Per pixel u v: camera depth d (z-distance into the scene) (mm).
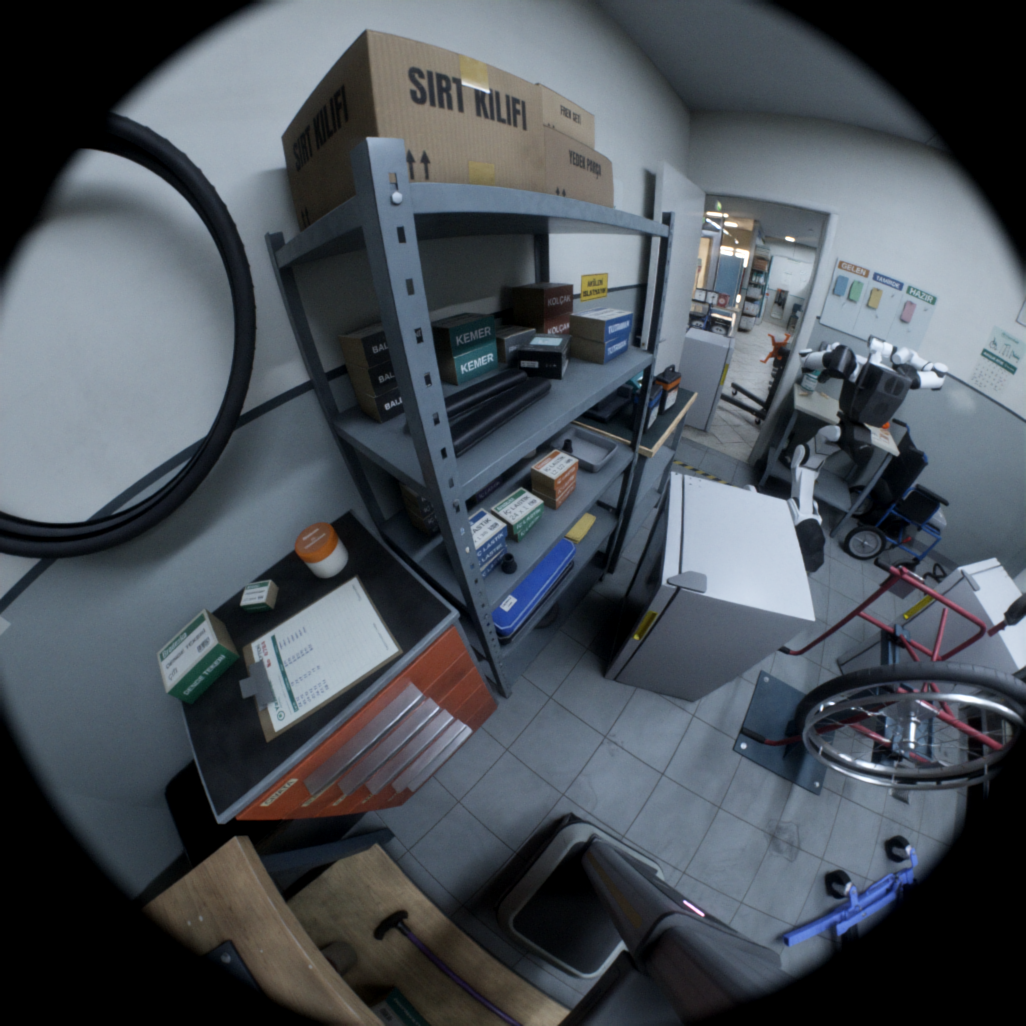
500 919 530
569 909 527
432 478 415
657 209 1183
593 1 385
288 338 515
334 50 232
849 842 528
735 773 914
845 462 1773
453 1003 298
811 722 484
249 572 631
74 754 252
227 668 470
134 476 364
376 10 205
